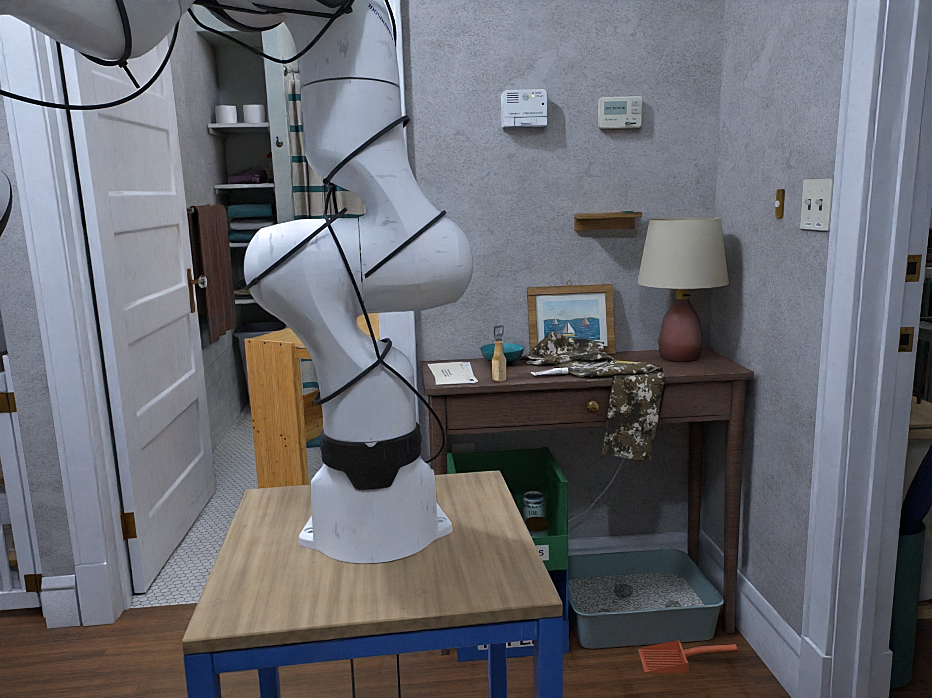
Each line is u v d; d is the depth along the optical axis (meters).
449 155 2.145
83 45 0.655
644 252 2.118
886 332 1.571
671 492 2.428
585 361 2.117
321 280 0.798
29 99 0.600
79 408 2.181
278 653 0.738
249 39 4.170
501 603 0.767
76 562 2.267
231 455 3.774
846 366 1.599
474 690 1.957
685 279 2.016
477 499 1.024
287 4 0.759
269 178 4.215
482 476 1.105
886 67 1.469
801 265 1.786
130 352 2.445
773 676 1.984
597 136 2.173
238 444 3.938
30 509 2.292
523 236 2.212
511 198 2.186
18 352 2.148
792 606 1.908
